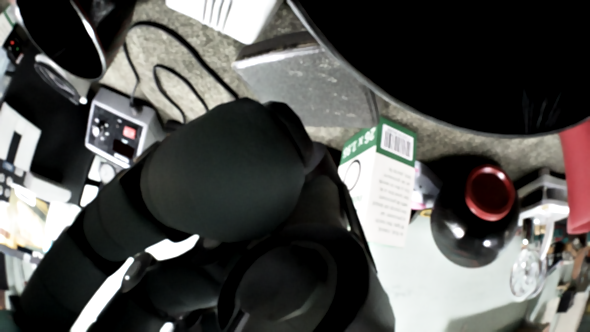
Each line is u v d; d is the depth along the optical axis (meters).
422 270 0.463
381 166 0.170
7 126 0.082
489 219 0.139
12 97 0.088
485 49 0.060
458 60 0.067
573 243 0.103
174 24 0.133
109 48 0.076
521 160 0.152
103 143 0.269
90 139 0.259
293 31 0.126
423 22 0.067
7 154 0.089
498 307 0.415
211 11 0.083
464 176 0.182
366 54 0.062
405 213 0.164
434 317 0.417
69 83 0.158
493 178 0.158
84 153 0.306
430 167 0.245
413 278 0.455
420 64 0.070
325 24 0.050
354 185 0.190
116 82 0.245
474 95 0.065
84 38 0.097
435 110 0.066
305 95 0.156
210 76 0.195
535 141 0.117
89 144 0.261
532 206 0.146
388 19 0.066
